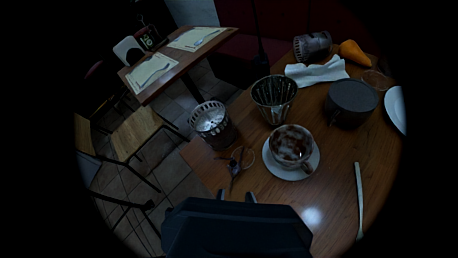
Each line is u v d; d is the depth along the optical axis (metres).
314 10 0.845
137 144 0.922
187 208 0.104
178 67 0.732
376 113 0.334
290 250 0.075
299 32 1.030
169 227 0.099
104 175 1.461
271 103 0.407
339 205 0.256
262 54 0.362
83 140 0.717
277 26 1.120
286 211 0.114
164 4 2.067
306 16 0.911
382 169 0.264
